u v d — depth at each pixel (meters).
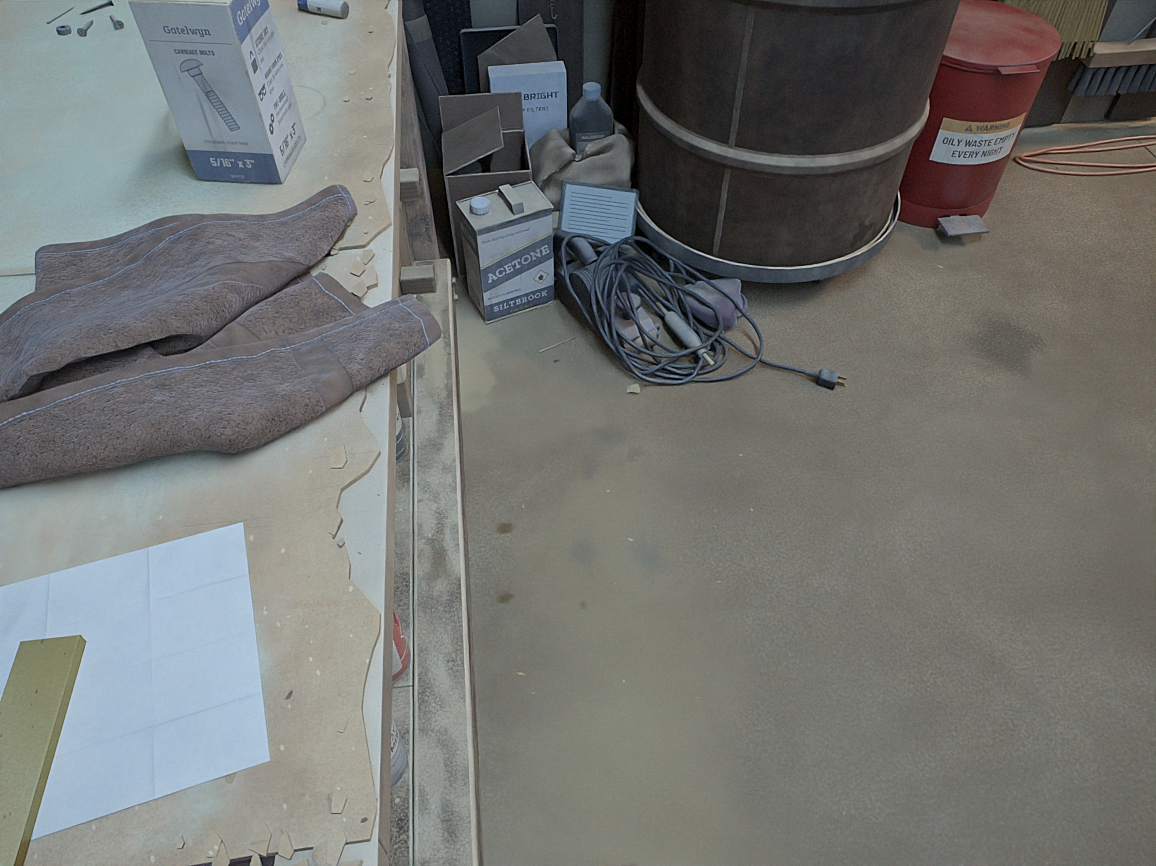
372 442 0.466
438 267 1.484
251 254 0.532
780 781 1.189
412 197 1.167
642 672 1.293
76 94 0.712
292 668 0.380
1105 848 1.135
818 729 1.237
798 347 1.759
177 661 0.381
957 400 1.662
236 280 0.503
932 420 1.628
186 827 0.337
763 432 1.608
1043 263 1.939
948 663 1.304
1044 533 1.460
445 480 1.180
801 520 1.476
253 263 0.521
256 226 0.562
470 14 1.896
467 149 1.729
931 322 1.810
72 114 0.691
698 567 1.414
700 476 1.539
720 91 1.520
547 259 1.754
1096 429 1.614
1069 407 1.650
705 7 1.442
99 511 0.436
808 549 1.438
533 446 1.585
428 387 1.296
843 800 1.173
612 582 1.395
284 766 0.352
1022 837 1.143
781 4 1.364
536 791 1.179
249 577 0.411
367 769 0.352
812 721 1.245
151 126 0.679
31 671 0.371
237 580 0.408
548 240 1.720
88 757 0.354
